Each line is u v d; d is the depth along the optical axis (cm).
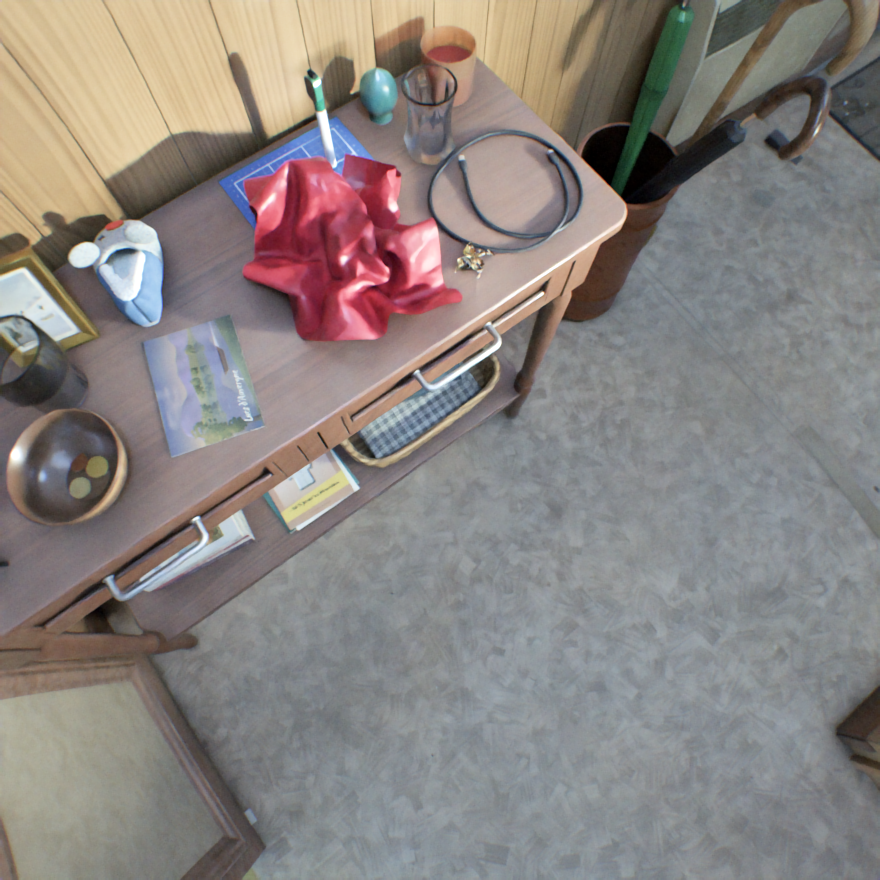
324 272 73.6
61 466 66.2
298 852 124.7
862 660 137.7
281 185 68.1
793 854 125.7
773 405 156.5
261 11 65.5
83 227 74.2
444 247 76.6
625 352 160.5
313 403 70.1
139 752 107.1
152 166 73.6
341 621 139.2
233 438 68.7
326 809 127.5
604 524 146.7
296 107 80.2
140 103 65.6
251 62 70.3
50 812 78.6
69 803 82.3
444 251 76.4
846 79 191.7
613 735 132.8
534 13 92.6
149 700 122.4
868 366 160.5
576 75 113.4
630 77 125.5
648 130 120.8
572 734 132.8
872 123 185.9
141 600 121.2
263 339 72.4
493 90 84.4
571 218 77.6
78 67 58.3
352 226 69.7
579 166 80.6
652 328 162.7
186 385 70.4
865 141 183.6
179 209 77.8
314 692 134.6
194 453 68.1
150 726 117.3
